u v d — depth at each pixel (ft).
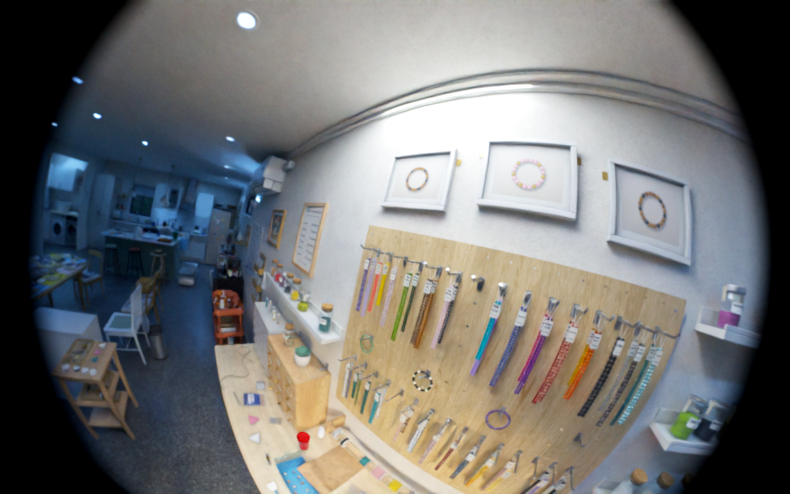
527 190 1.282
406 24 0.986
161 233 9.409
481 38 0.958
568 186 1.072
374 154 2.516
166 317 5.074
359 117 2.749
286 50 1.274
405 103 2.195
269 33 0.945
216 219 13.790
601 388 0.615
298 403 2.118
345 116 2.859
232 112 2.534
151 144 3.158
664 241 0.528
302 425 2.196
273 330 3.140
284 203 4.699
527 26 0.640
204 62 0.988
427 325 1.644
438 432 1.175
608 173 0.852
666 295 0.469
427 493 1.277
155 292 4.380
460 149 1.719
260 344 3.783
